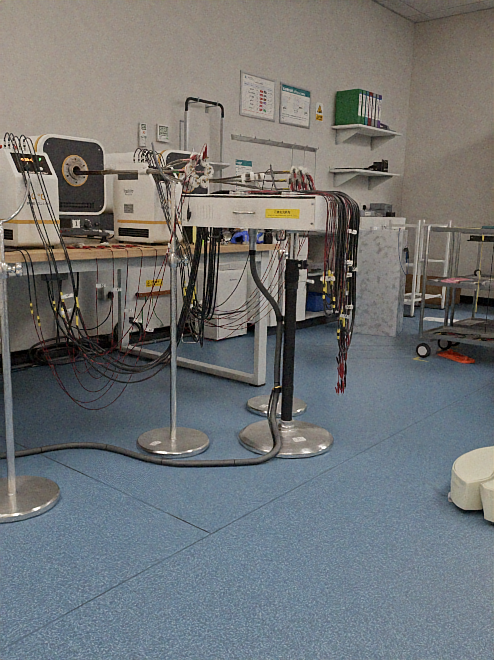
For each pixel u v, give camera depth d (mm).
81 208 2804
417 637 1443
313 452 2470
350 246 2324
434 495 2166
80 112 3902
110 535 1850
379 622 1490
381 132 6237
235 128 4987
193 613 1504
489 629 1479
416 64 6995
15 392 3241
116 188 2990
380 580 1658
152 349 4303
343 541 1847
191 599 1557
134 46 4145
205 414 2957
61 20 3727
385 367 3955
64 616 1486
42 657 1353
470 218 6819
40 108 3697
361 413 3030
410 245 7299
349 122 5891
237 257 3156
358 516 2000
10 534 1847
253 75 5046
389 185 7028
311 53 5607
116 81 4074
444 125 6877
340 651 1389
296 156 5646
